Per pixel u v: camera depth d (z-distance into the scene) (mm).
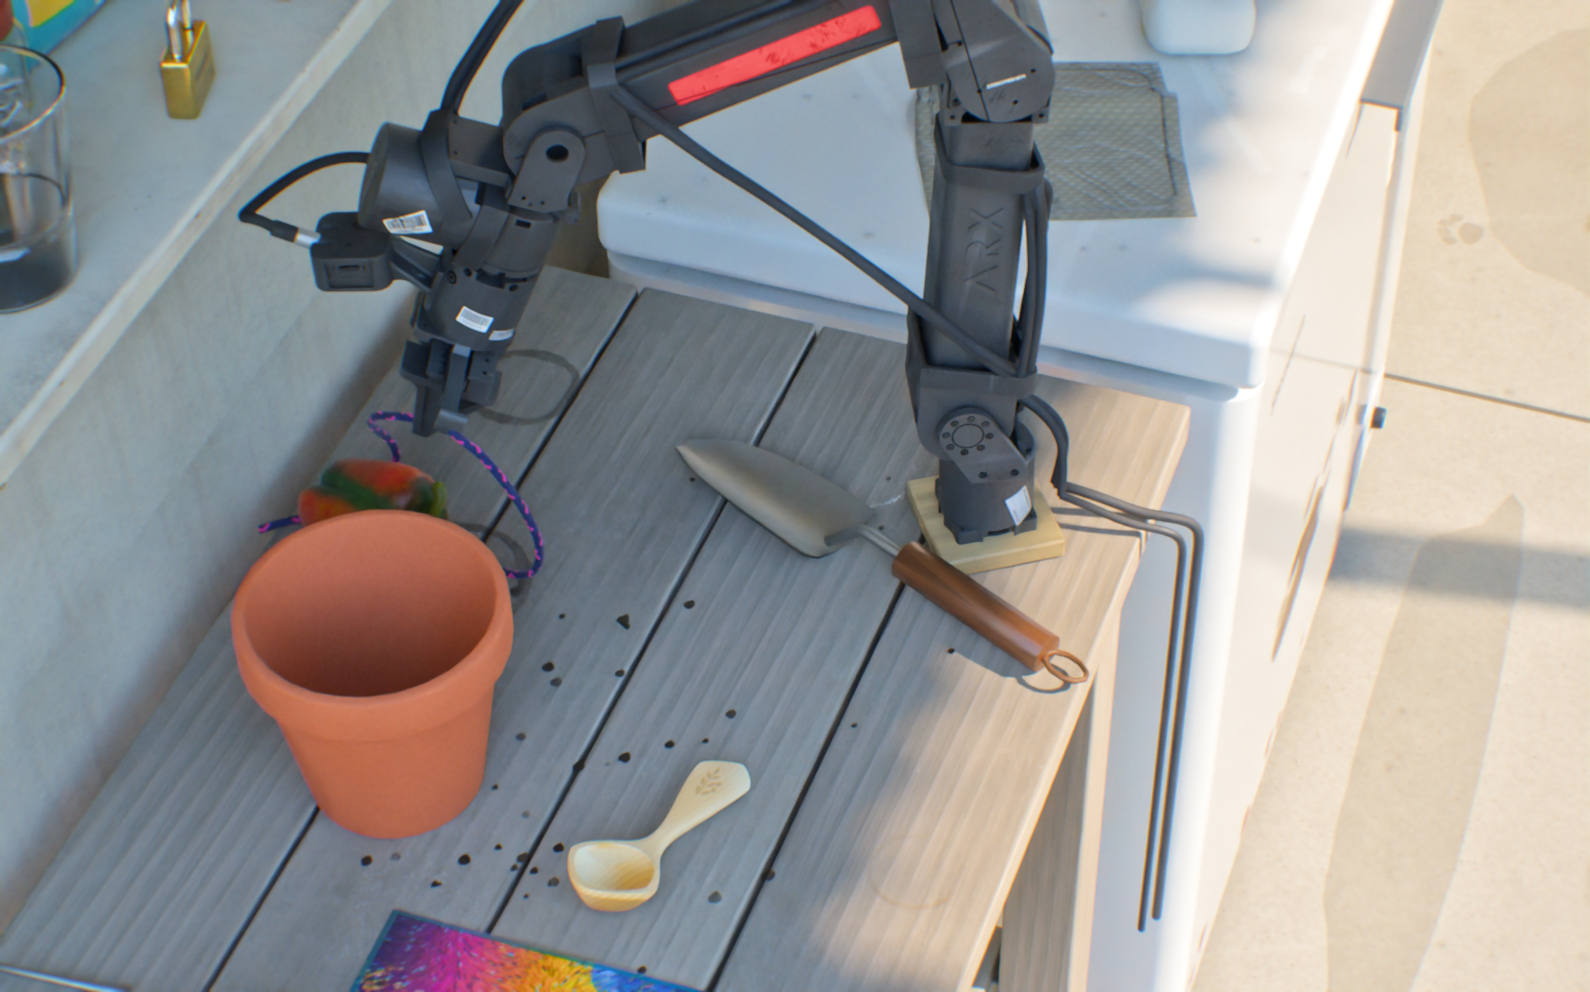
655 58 1597
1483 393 3253
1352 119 2231
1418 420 3221
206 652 1848
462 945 1672
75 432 1722
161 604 1875
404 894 1703
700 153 1641
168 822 1745
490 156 1671
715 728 1796
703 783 1745
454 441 1990
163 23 1478
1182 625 2218
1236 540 2166
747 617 1865
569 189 1658
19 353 1288
